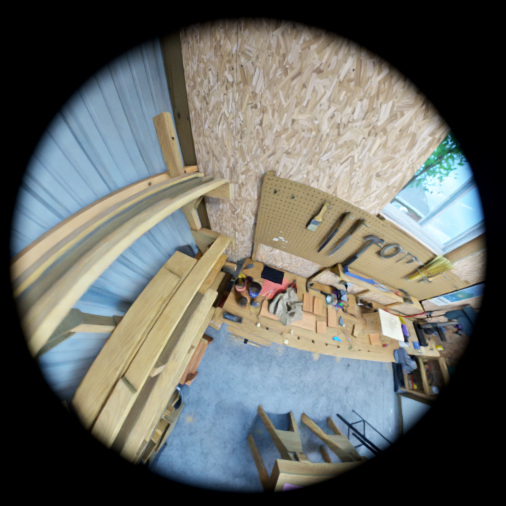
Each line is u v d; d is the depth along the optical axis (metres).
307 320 0.721
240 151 0.400
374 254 0.450
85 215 0.150
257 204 0.619
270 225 0.660
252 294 0.786
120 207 0.165
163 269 0.442
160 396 0.266
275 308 0.770
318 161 0.319
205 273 0.476
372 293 0.749
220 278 1.185
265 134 0.310
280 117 0.241
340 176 0.320
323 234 0.543
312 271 0.904
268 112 0.237
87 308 0.221
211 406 0.653
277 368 1.015
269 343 0.626
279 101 0.196
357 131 0.173
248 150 0.387
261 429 0.498
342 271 0.599
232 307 0.784
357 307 0.785
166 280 0.409
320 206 0.436
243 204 0.656
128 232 0.132
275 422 0.551
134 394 0.125
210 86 0.182
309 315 0.747
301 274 1.011
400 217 0.341
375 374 0.726
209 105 0.246
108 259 0.103
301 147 0.305
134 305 0.310
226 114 0.272
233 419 0.573
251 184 0.529
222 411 0.628
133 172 0.296
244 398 0.755
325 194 0.383
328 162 0.304
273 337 0.654
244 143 0.365
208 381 0.854
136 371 0.178
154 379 0.309
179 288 0.413
